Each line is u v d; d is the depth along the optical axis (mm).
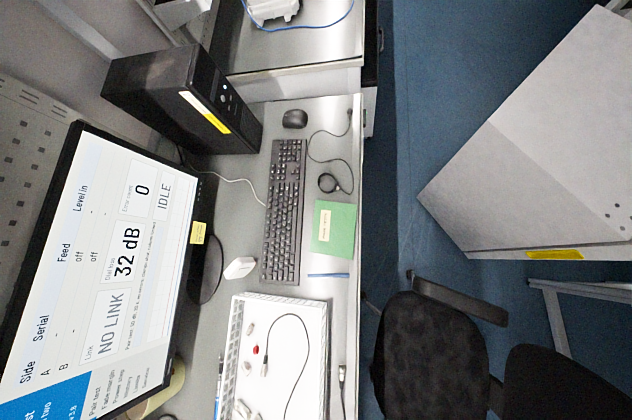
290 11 907
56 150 514
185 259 631
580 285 884
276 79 977
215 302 700
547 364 585
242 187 780
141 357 513
